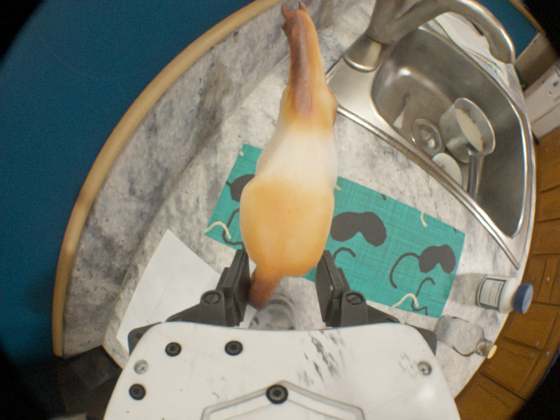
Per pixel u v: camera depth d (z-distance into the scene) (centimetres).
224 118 24.3
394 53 28.2
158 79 13.6
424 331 6.4
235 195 22.5
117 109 12.2
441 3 10.4
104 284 18.0
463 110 35.1
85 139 10.7
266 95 24.9
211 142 24.2
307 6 19.8
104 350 19.8
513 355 40.3
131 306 21.2
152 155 17.2
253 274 11.1
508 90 22.8
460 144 32.9
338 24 27.4
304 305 20.0
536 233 75.3
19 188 5.5
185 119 18.5
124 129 13.3
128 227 18.9
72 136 9.3
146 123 14.3
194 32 13.3
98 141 12.1
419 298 18.7
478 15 7.4
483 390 43.8
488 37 9.1
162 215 23.0
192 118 19.3
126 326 20.6
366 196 21.4
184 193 23.3
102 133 12.1
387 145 22.4
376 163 22.1
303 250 9.4
